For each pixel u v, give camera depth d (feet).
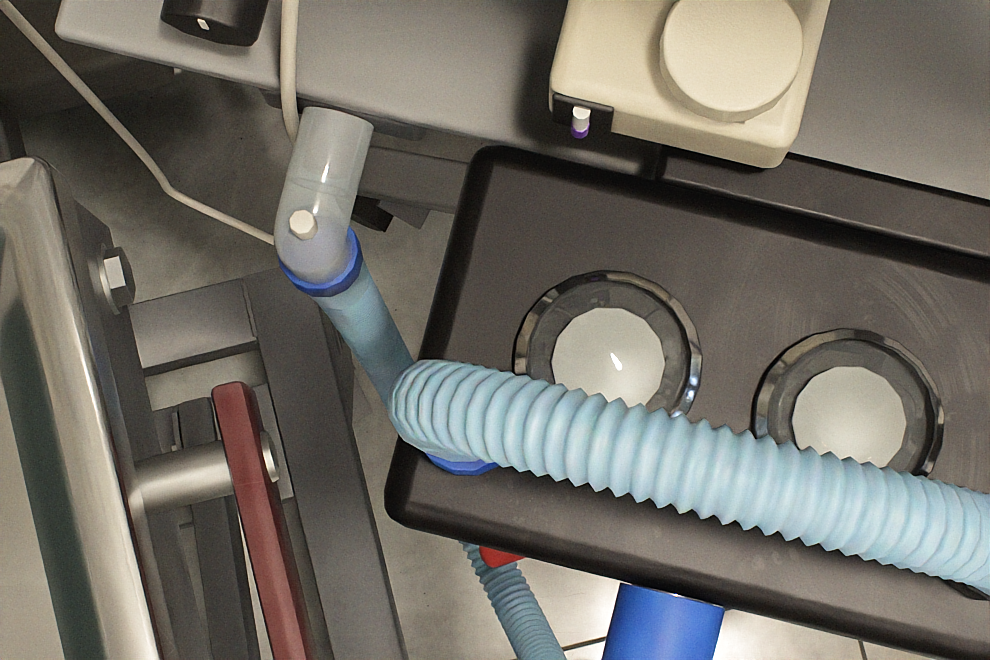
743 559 1.884
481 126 2.065
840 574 1.881
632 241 1.917
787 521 1.513
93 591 1.877
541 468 1.558
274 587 1.972
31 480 1.919
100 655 1.874
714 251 1.915
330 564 4.152
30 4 4.786
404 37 2.076
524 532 1.892
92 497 1.886
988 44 2.065
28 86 4.785
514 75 2.070
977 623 1.874
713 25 1.712
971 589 1.813
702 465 1.505
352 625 4.138
